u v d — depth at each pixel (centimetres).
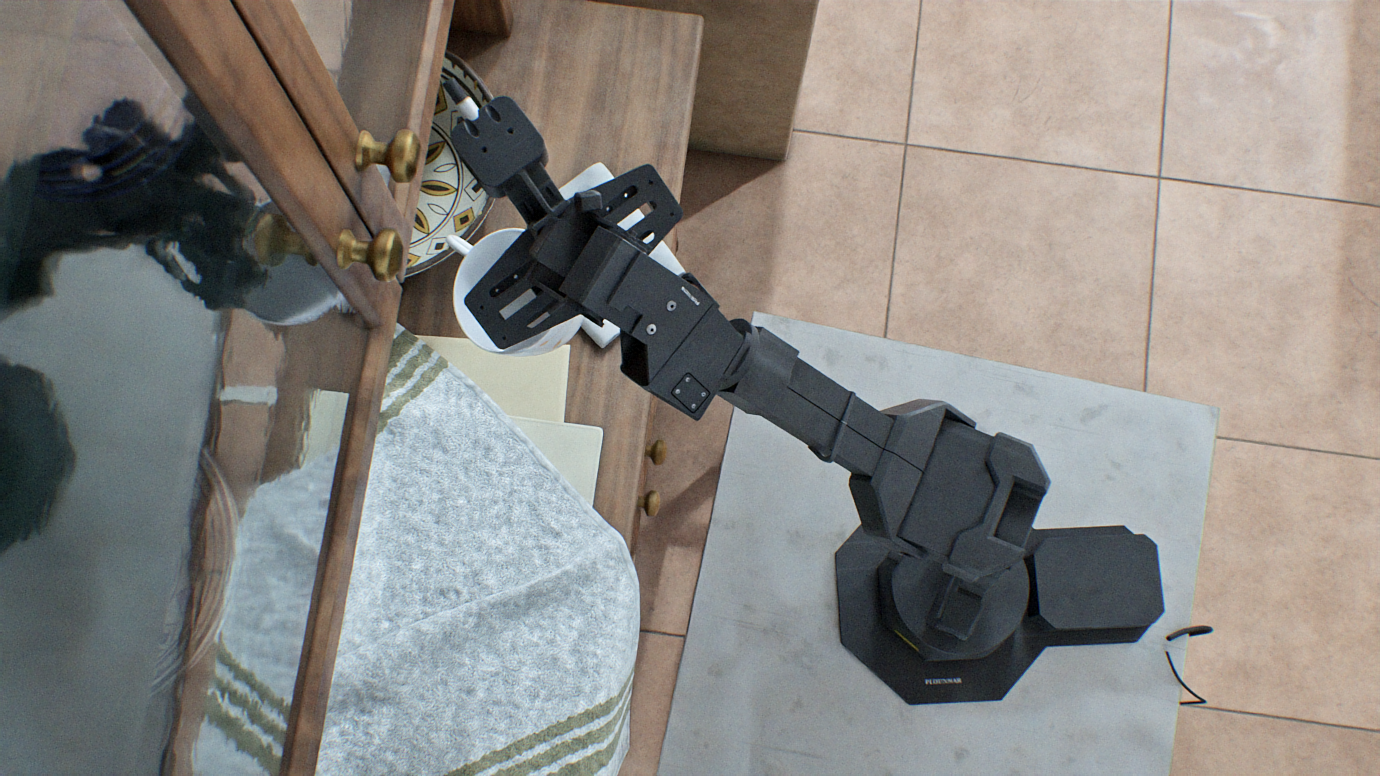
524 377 143.5
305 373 87.1
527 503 140.1
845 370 149.2
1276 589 227.8
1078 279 238.1
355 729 135.5
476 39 151.0
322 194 82.8
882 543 103.1
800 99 244.2
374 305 98.6
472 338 108.6
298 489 88.9
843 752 141.3
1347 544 229.4
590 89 149.9
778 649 143.3
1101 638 142.9
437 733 135.5
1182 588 144.9
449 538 139.3
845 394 97.9
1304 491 231.1
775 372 93.9
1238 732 223.2
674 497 229.9
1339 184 241.9
